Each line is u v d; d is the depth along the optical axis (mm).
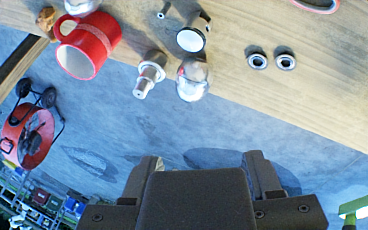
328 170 2121
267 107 517
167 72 509
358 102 422
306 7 326
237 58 453
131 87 2146
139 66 498
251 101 519
